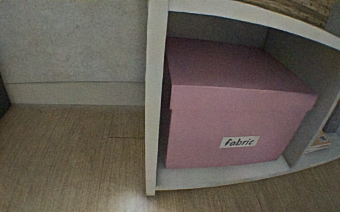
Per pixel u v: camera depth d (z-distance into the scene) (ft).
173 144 1.168
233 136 1.179
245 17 0.606
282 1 0.754
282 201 1.230
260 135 1.207
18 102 1.911
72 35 1.607
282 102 1.028
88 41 1.672
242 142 1.225
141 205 1.186
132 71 1.928
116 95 2.037
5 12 1.274
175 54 1.256
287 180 1.407
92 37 1.655
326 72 1.007
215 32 1.704
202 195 1.294
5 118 1.662
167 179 1.252
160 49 0.645
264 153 1.348
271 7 0.781
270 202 1.232
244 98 0.982
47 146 1.482
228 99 0.977
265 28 1.703
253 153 1.325
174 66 1.083
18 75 1.738
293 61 1.371
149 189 1.201
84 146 1.563
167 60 1.166
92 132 1.721
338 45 0.688
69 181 1.244
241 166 1.388
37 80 1.824
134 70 1.924
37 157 1.356
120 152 1.567
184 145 1.183
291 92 0.989
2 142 1.377
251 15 0.601
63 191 1.160
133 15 1.587
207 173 1.319
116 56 1.808
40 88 1.852
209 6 0.576
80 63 1.795
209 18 1.617
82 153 1.495
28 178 1.162
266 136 1.223
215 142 1.195
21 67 1.690
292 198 1.244
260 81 1.049
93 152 1.524
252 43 1.798
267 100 1.007
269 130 1.188
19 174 1.163
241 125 1.126
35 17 1.412
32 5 1.330
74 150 1.506
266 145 1.287
